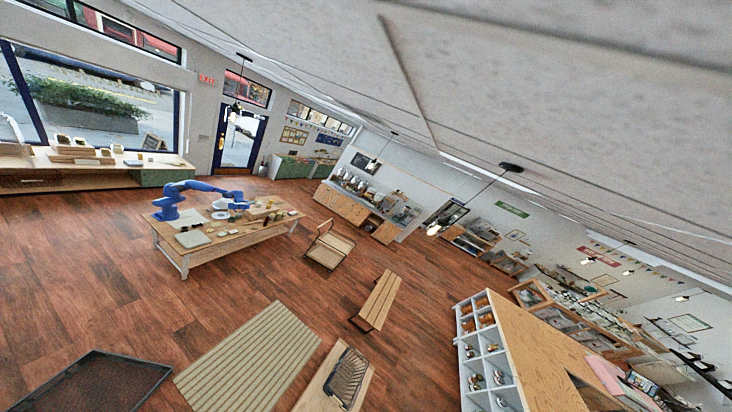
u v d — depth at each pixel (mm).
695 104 181
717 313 3957
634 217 840
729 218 400
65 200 2222
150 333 1523
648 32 140
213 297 1944
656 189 424
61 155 2113
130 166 2560
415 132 1351
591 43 164
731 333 3655
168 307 1720
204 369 1463
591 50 168
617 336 3446
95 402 1155
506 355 1995
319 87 1316
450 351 2534
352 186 4954
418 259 4450
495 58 242
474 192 6038
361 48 389
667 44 142
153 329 1551
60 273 1625
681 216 531
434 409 1858
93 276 1698
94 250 1884
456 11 198
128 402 1204
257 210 2413
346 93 1044
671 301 4602
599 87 213
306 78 1170
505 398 1752
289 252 2950
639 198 542
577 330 3680
